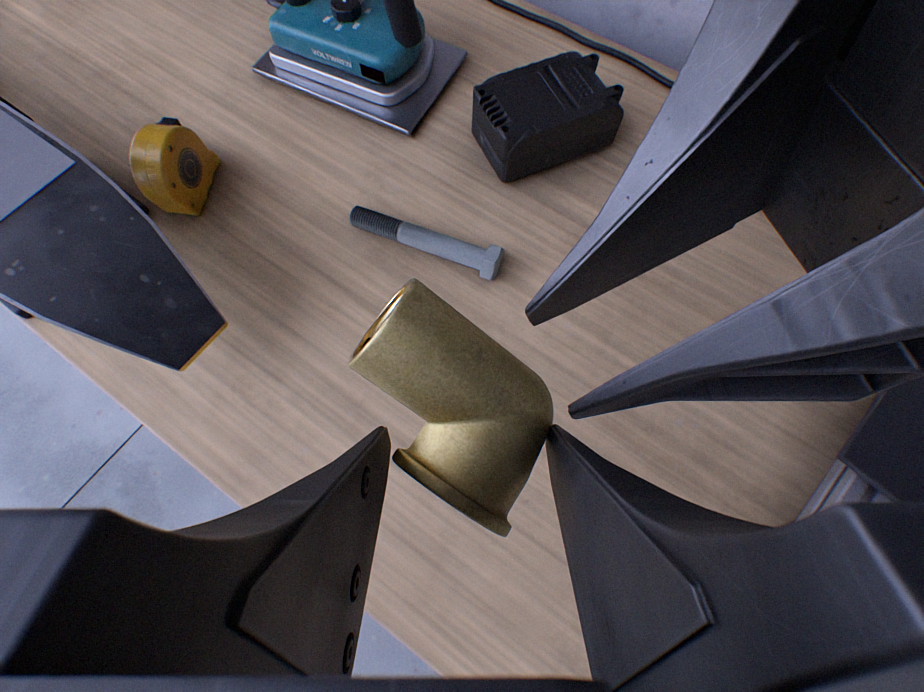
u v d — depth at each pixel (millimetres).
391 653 1044
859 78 92
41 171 306
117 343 298
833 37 87
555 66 421
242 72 501
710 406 372
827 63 94
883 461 321
